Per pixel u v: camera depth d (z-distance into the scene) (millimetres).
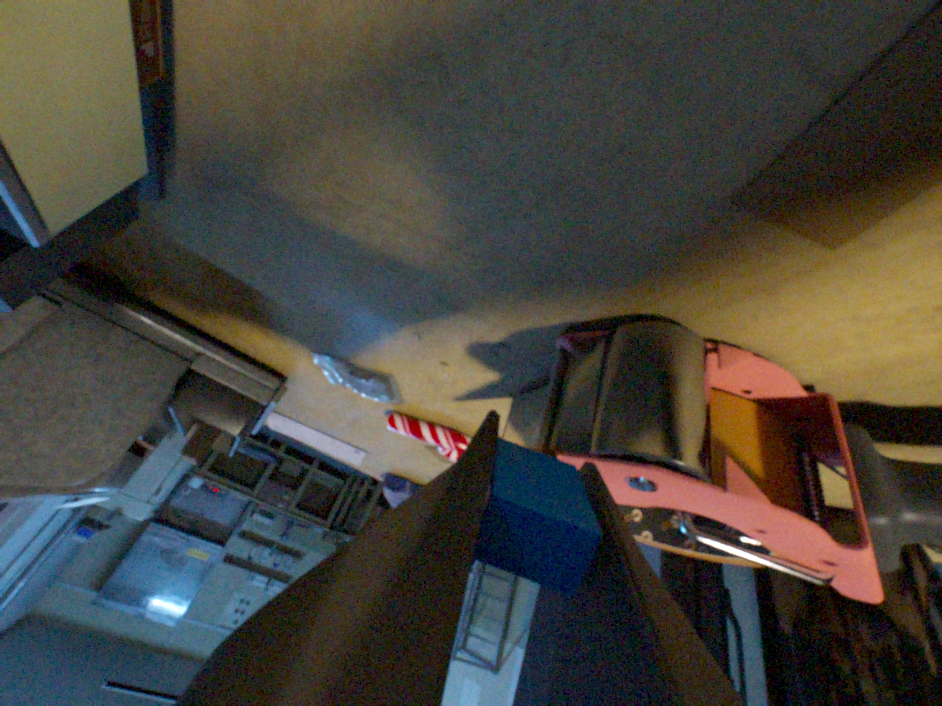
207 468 4844
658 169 104
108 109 97
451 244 151
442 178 128
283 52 111
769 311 129
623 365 138
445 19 92
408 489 541
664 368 130
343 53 106
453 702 2839
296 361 311
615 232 124
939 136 79
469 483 66
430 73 103
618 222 120
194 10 109
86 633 4244
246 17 106
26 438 265
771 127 88
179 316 313
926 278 104
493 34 91
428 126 115
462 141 115
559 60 91
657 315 147
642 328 143
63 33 75
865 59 75
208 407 304
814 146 88
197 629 4764
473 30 92
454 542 53
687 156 99
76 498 3127
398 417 324
